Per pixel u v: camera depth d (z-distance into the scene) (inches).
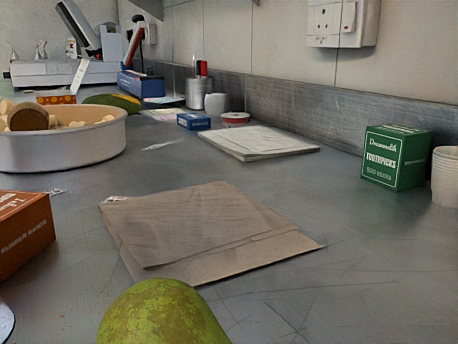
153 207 16.54
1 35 81.20
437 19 18.78
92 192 18.77
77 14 60.33
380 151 18.91
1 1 79.50
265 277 11.91
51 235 13.96
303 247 13.44
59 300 10.93
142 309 7.26
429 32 19.25
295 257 13.00
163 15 58.18
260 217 15.56
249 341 9.38
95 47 62.80
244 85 36.63
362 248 13.53
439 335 9.51
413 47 20.19
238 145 25.87
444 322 9.95
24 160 21.04
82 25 61.07
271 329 9.76
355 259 12.85
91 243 14.01
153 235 14.18
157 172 21.57
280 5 30.48
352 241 14.00
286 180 20.18
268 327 9.83
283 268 12.38
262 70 34.34
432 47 19.22
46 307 10.64
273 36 31.99
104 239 14.29
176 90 55.73
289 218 15.86
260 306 10.61
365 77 23.49
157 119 36.14
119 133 24.50
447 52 18.55
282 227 14.81
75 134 21.54
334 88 25.81
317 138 27.67
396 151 18.07
